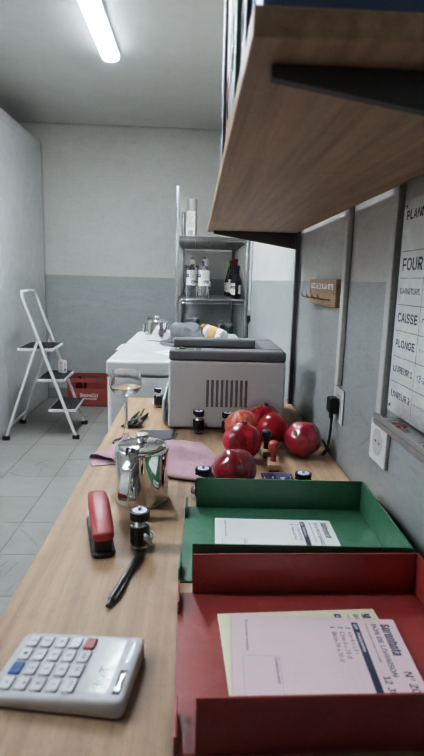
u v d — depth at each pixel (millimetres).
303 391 1718
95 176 4828
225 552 753
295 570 734
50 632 648
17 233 4192
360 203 1091
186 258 4994
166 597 725
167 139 4795
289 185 909
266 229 1694
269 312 2548
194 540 879
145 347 2555
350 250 1211
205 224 4944
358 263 1161
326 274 1445
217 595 728
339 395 1275
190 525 932
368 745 493
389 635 649
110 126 4755
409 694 486
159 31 2924
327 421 1402
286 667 590
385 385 963
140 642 605
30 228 4516
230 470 1050
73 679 551
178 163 4836
